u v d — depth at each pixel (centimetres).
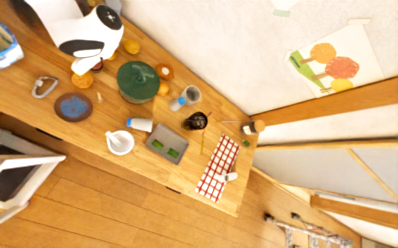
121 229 132.4
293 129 105.8
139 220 140.0
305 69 66.0
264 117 105.3
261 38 62.4
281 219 227.6
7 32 49.4
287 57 64.6
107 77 71.7
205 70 91.0
